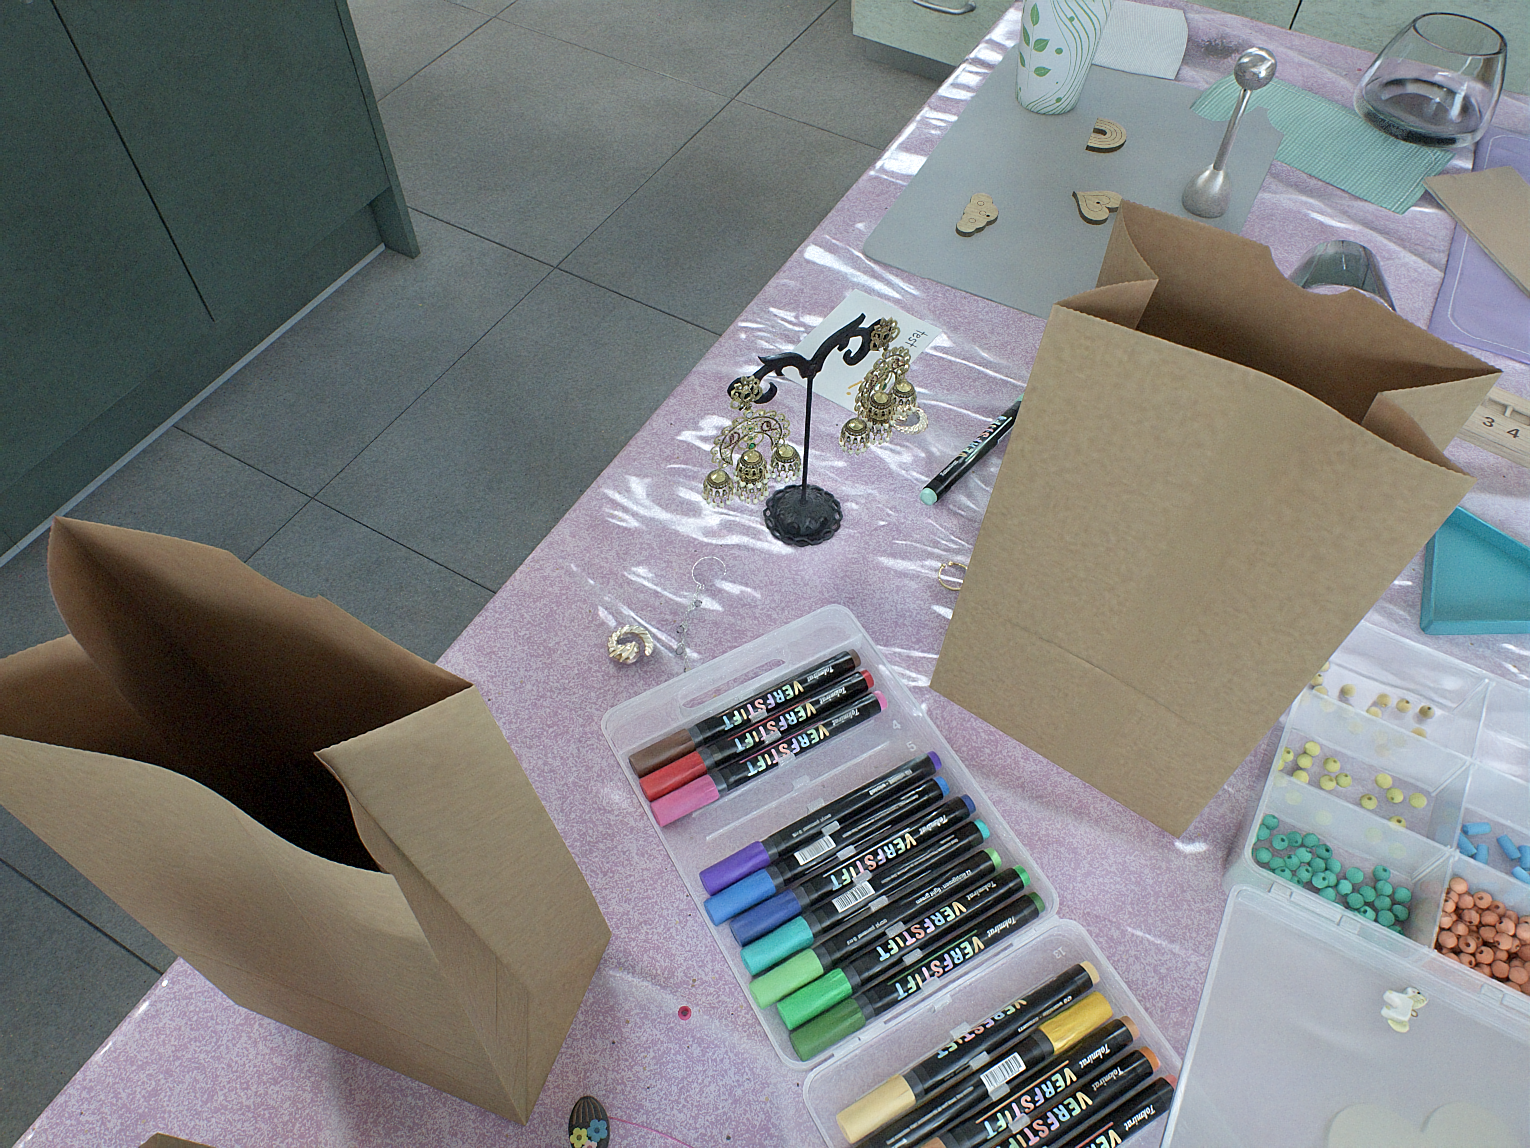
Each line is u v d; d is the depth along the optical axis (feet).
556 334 6.212
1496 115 3.217
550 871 1.482
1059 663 1.830
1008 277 2.775
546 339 6.189
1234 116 2.735
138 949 4.254
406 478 5.604
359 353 6.108
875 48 7.767
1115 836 1.946
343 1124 1.670
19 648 5.009
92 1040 4.065
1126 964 1.820
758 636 2.172
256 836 1.019
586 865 1.904
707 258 6.598
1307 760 1.993
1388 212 2.954
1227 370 1.316
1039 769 2.017
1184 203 2.931
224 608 1.257
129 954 4.243
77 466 5.408
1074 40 2.975
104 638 1.208
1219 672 1.623
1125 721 1.825
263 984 1.528
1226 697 1.646
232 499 5.513
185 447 5.703
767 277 6.508
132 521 5.427
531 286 6.438
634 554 2.282
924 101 7.555
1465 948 1.763
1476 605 2.223
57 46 4.312
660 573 2.255
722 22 8.097
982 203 2.915
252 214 5.428
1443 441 1.407
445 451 5.709
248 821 0.990
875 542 2.307
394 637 5.067
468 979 1.345
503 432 5.789
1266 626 1.512
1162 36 3.369
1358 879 1.872
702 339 6.204
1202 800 1.836
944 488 2.350
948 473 2.363
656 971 1.804
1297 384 1.529
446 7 8.168
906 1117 1.648
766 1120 1.681
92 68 4.463
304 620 1.203
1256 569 1.466
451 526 5.434
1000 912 1.824
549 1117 1.679
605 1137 1.641
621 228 6.747
